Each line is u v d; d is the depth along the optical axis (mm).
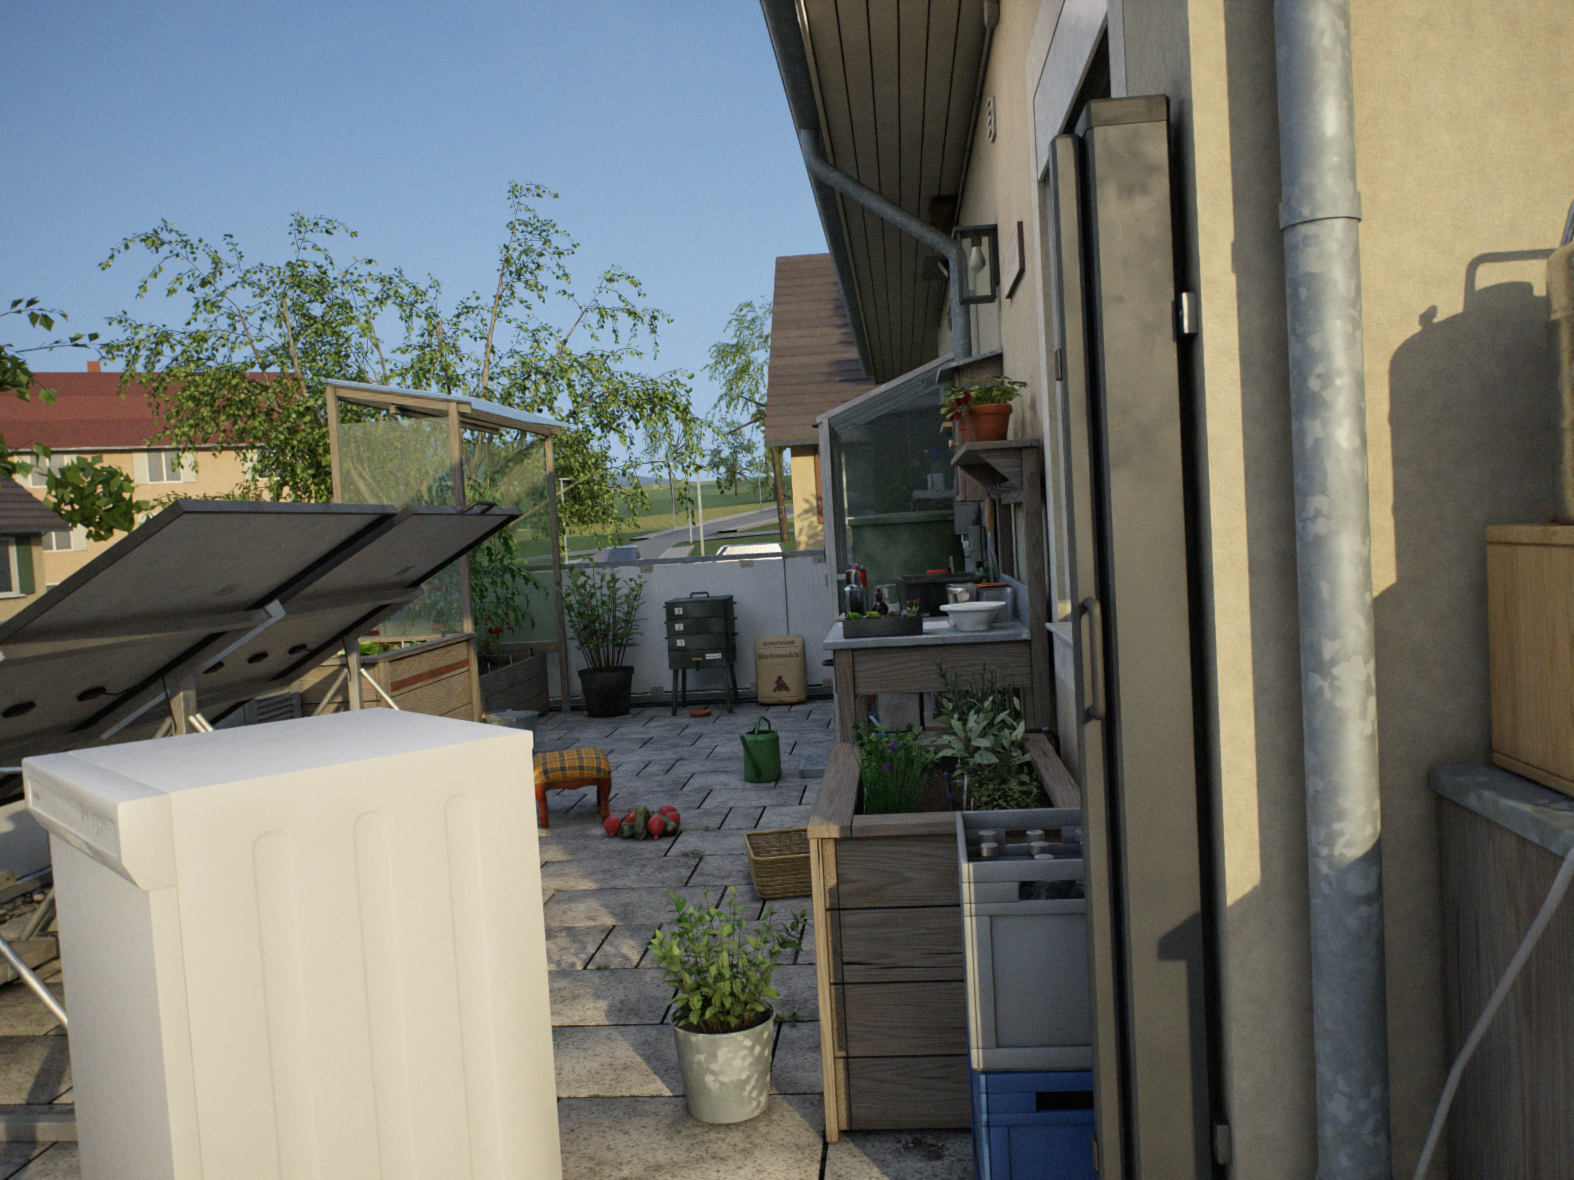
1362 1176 1489
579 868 4663
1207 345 1560
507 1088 2119
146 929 1784
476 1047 2086
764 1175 2377
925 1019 2477
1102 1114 1702
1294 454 1492
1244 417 1561
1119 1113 1700
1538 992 1318
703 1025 2609
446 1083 2048
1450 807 1516
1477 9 1511
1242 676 1577
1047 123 2927
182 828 1788
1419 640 1556
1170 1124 1660
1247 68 1539
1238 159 1545
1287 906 1587
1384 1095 1492
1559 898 1265
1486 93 1516
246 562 3348
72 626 2959
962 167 6176
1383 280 1538
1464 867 1485
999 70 4008
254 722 5280
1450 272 1530
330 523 3495
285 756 2036
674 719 8235
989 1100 1989
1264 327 1553
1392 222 1533
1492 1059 1435
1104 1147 1704
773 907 4049
